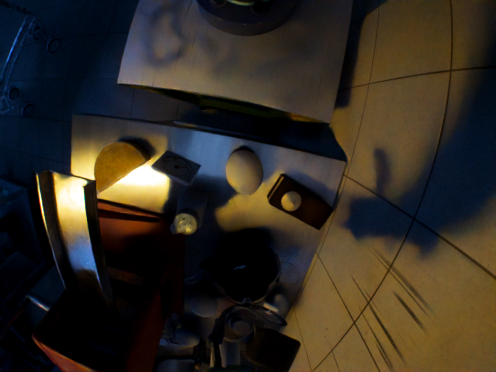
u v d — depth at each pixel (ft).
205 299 1.379
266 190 1.311
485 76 0.377
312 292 1.436
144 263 1.190
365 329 0.782
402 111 0.851
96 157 1.140
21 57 2.477
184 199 1.094
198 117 3.597
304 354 1.236
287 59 0.980
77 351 0.474
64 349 0.444
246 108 2.991
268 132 3.792
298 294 1.668
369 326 0.765
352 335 0.853
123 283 1.046
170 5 0.824
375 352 0.653
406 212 0.760
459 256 0.452
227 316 1.456
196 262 1.430
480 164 0.426
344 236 1.219
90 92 3.174
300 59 0.984
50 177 0.534
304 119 1.332
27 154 3.271
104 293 0.638
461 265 0.433
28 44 2.424
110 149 1.053
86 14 2.598
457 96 0.519
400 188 0.823
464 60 0.457
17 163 3.272
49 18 2.365
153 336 0.904
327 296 1.221
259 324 0.703
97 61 3.005
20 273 3.008
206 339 1.747
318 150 1.887
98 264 0.608
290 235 1.426
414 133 0.765
